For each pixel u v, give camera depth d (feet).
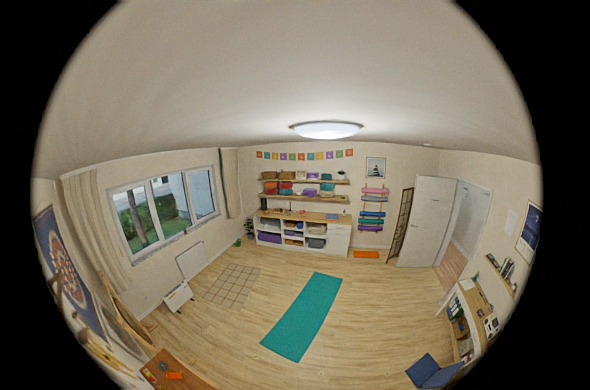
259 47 0.683
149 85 0.727
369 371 2.637
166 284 6.570
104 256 2.983
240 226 14.387
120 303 2.624
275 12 0.379
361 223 11.141
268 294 7.845
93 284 2.136
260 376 3.056
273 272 9.740
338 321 5.695
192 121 2.261
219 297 7.330
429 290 5.615
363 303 6.471
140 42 0.260
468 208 7.157
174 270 7.350
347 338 4.639
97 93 0.355
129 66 0.381
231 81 1.131
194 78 0.909
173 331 4.315
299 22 0.460
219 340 4.604
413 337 3.359
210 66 0.801
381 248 11.056
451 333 1.960
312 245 11.686
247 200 14.212
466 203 7.500
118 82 0.445
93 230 2.686
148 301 5.031
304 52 0.763
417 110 1.581
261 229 12.601
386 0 0.169
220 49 0.629
